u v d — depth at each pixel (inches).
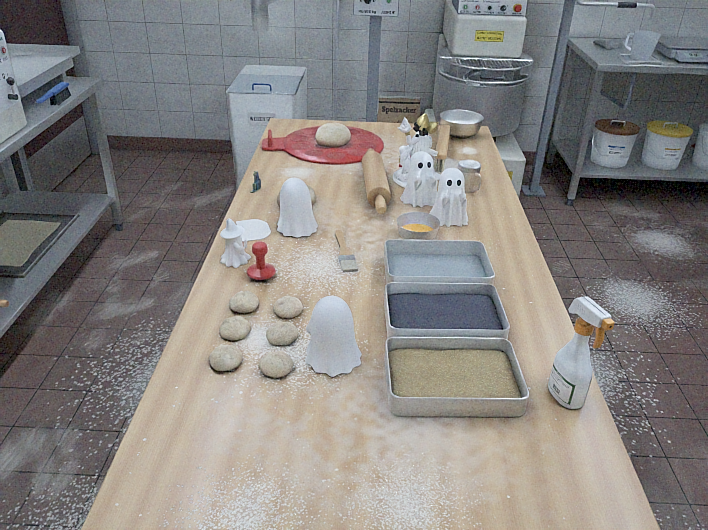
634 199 161.82
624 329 114.26
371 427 44.96
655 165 156.57
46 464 85.15
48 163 153.48
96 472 84.16
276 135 94.82
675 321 116.79
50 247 116.56
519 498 40.11
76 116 167.12
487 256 62.03
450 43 142.13
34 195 135.35
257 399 47.06
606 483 41.29
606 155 155.20
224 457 42.31
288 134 95.32
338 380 49.06
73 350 105.35
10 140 94.55
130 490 39.87
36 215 127.34
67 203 132.52
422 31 161.65
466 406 45.35
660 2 155.84
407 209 74.74
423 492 40.31
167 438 43.60
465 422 45.61
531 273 63.22
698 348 110.10
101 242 136.09
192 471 41.25
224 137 179.09
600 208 156.68
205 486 40.27
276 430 44.49
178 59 167.84
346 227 70.51
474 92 135.88
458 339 50.93
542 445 43.93
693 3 155.67
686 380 102.88
